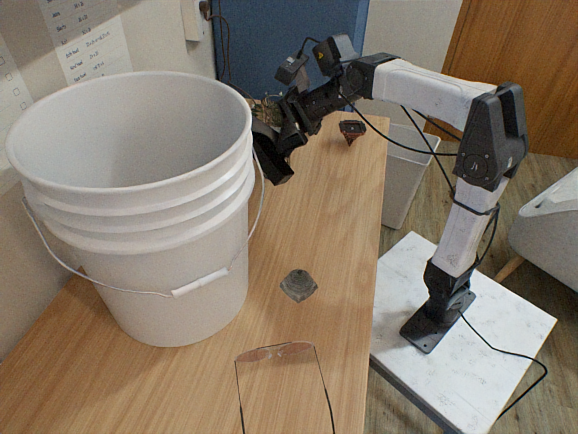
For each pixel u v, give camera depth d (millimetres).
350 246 858
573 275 1402
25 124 506
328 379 641
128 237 462
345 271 806
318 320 721
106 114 622
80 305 729
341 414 602
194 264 535
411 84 601
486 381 717
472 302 840
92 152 633
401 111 2496
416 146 1859
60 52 684
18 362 647
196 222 485
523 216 1481
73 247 516
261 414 599
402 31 2179
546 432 1291
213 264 563
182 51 1115
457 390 703
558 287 1728
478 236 647
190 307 598
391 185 1778
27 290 707
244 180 522
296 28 1212
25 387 618
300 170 1054
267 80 1352
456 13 2063
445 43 2172
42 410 594
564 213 1330
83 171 629
